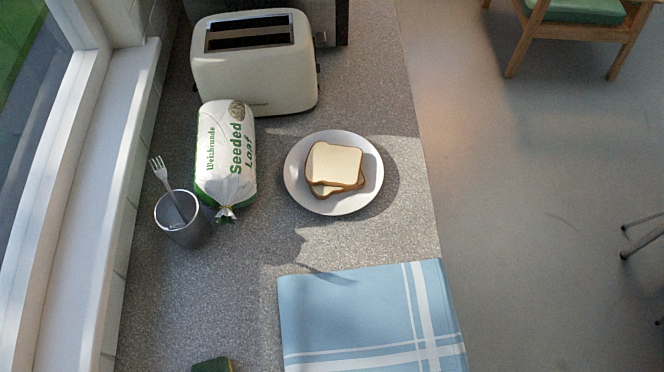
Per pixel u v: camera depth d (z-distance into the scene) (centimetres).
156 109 99.3
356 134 94.3
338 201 87.4
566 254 177.7
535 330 161.9
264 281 80.0
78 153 77.0
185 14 118.6
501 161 201.5
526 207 189.2
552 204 189.9
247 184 79.8
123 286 77.8
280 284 78.5
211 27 88.6
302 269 81.2
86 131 80.1
